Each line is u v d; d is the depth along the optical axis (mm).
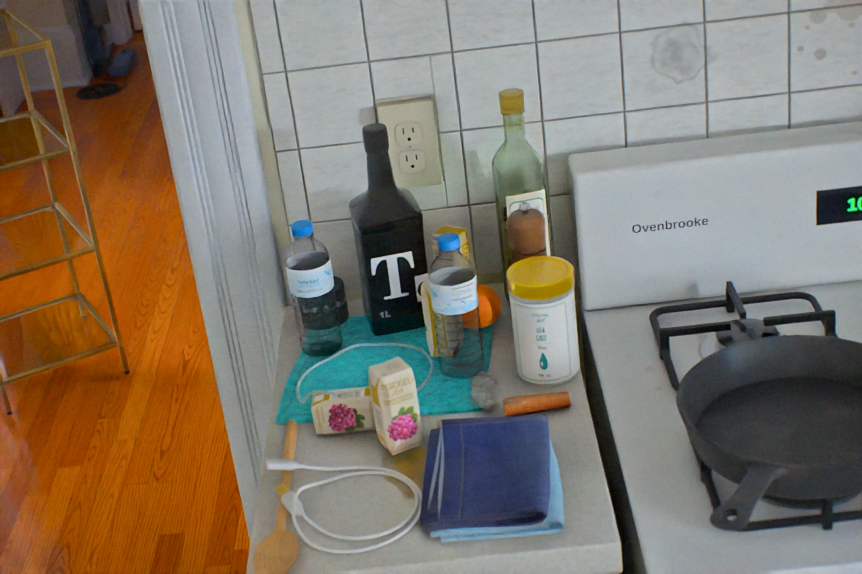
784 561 1422
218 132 1888
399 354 1825
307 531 1520
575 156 1882
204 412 3547
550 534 1468
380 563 1458
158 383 3703
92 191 4946
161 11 1813
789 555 1429
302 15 1831
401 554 1467
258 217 1939
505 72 1871
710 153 1840
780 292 1909
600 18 1841
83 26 6042
